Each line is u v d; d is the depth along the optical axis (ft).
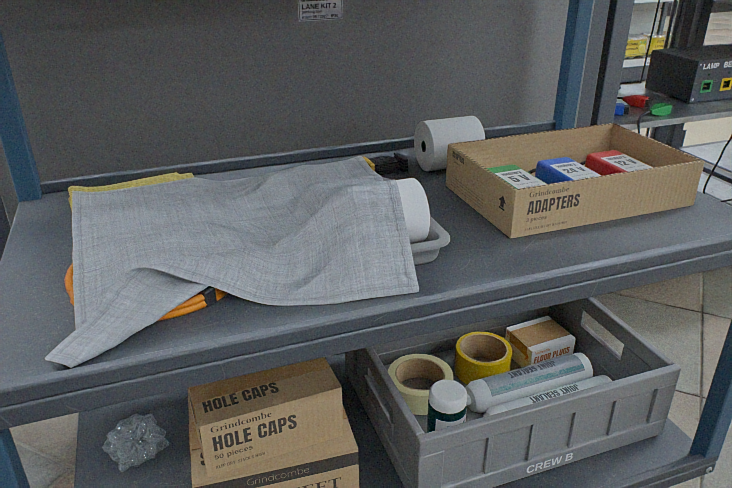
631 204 2.523
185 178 2.813
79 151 3.019
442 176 2.942
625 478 2.793
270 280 2.078
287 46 3.143
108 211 2.500
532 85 3.738
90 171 3.077
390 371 3.278
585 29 3.285
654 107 4.490
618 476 2.867
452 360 3.556
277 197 2.687
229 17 2.990
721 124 9.427
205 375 1.738
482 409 3.117
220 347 1.716
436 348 3.600
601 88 3.977
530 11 3.522
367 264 2.047
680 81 4.834
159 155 3.159
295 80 3.232
